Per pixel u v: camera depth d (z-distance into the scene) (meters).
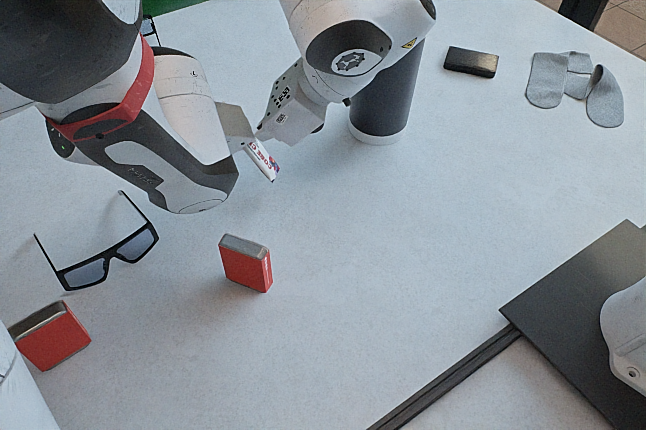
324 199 0.868
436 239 0.819
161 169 0.444
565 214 0.857
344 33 0.539
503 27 1.213
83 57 0.166
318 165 0.918
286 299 0.746
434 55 1.137
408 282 0.768
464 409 0.652
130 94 0.357
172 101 0.519
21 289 0.749
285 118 0.714
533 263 0.794
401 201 0.868
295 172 0.906
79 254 0.789
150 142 0.397
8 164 0.905
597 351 0.677
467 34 1.192
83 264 0.716
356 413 0.646
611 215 0.857
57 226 0.822
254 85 1.059
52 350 0.651
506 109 1.025
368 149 0.946
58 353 0.662
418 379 0.675
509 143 0.963
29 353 0.626
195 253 0.794
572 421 0.646
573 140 0.971
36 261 0.780
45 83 0.168
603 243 0.788
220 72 1.085
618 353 0.660
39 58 0.158
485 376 0.679
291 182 0.891
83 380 0.667
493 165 0.926
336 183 0.891
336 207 0.857
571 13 1.868
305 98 0.703
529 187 0.894
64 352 0.669
